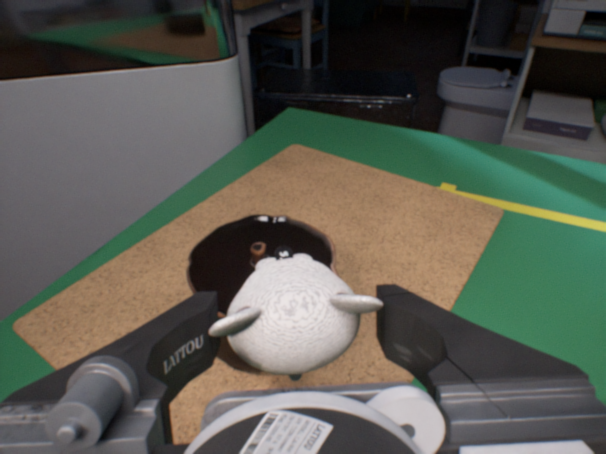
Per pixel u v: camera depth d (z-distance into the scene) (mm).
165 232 501
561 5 1257
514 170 616
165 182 742
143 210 764
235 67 676
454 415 100
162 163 719
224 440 73
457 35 4269
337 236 491
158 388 111
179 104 667
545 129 1499
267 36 2593
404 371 347
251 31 2612
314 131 732
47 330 386
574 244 481
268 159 653
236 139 737
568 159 641
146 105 654
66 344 373
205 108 681
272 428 71
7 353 372
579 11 1245
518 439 99
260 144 695
